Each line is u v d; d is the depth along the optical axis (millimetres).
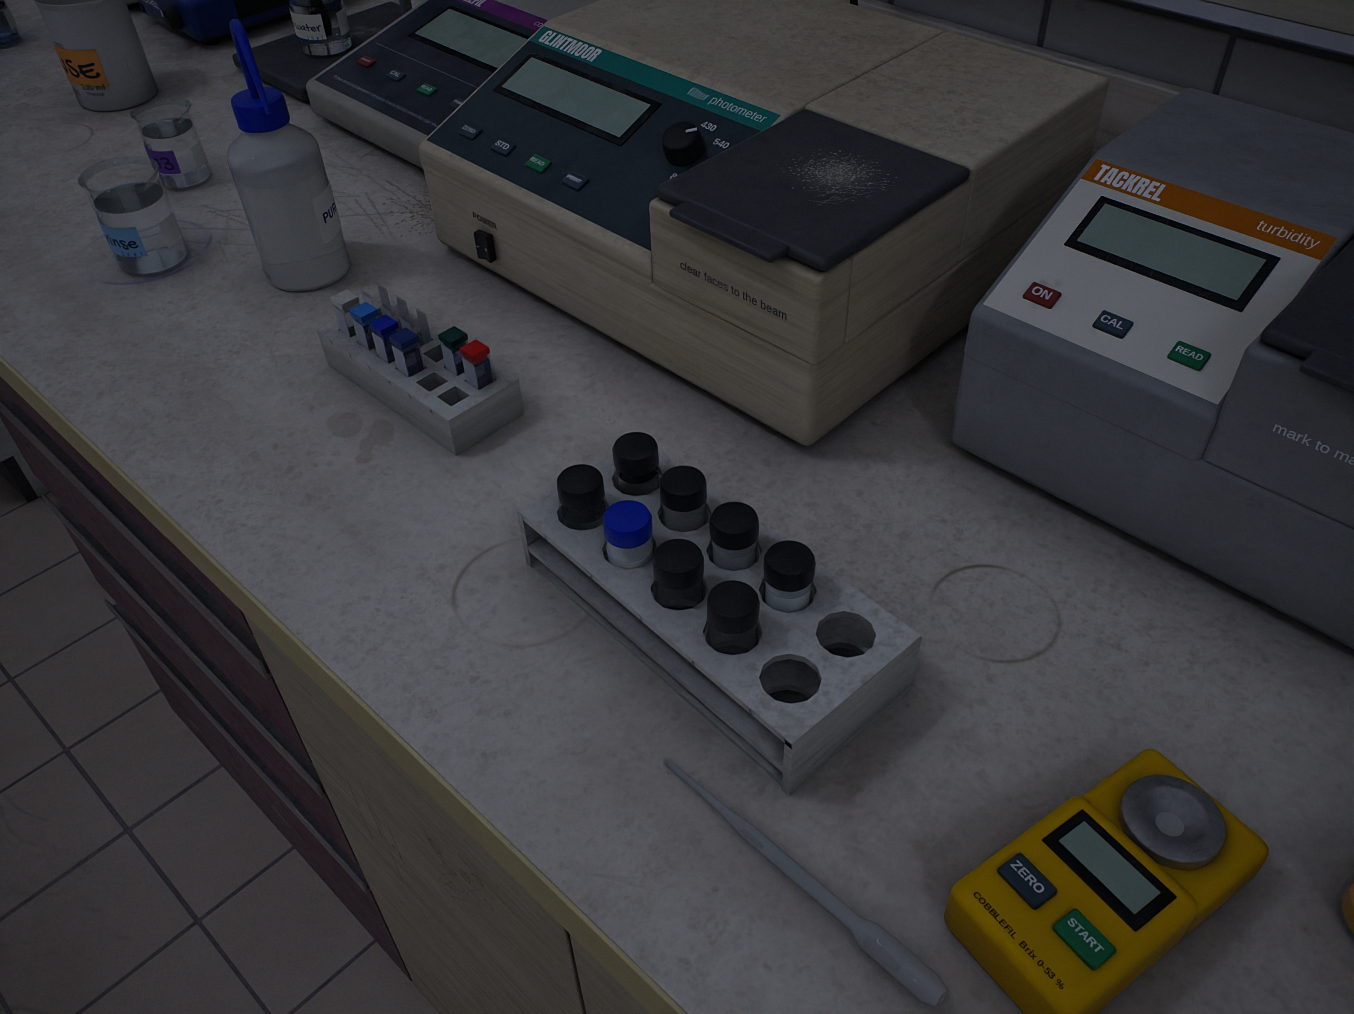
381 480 654
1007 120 675
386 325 678
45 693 1670
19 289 812
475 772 508
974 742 514
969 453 659
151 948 1382
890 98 701
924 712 526
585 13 817
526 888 497
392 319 682
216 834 1493
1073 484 601
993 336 586
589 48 779
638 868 472
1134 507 580
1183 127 625
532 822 489
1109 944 409
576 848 479
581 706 533
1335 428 483
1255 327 534
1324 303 498
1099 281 571
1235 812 485
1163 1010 426
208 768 1568
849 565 596
